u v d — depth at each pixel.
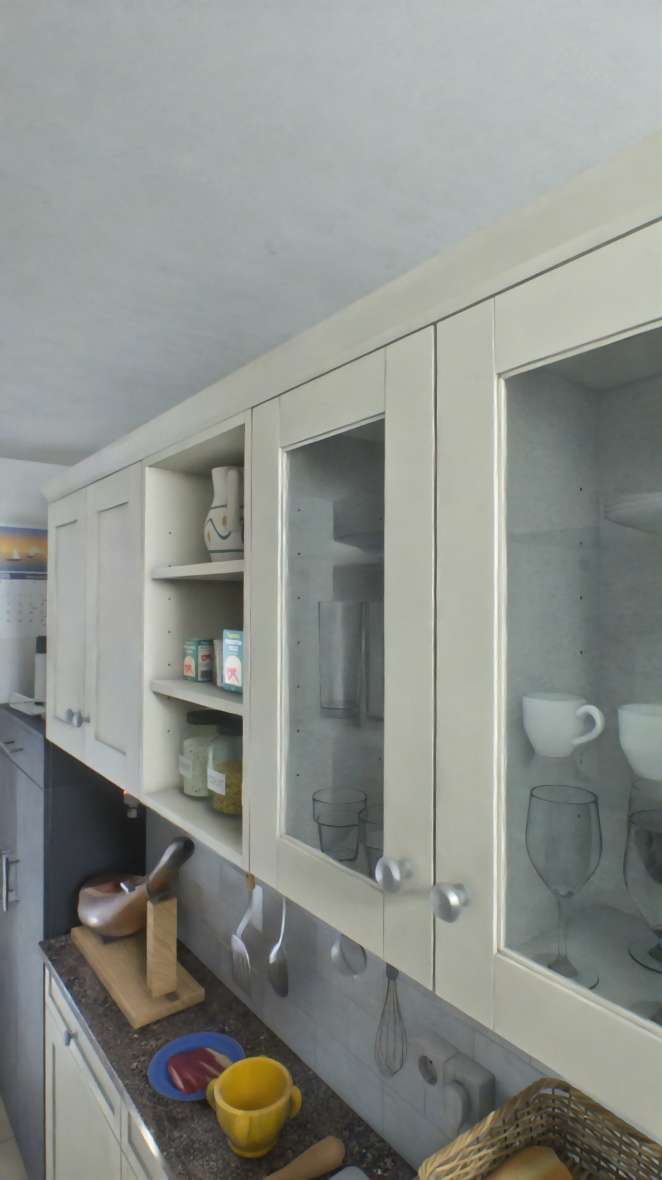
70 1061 1.551
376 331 0.676
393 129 0.715
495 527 0.559
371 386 0.691
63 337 1.285
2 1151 2.074
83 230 0.913
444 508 0.605
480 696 0.568
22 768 1.975
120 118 0.699
